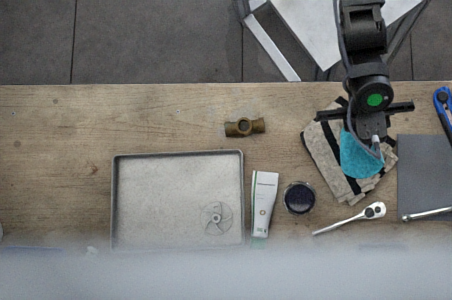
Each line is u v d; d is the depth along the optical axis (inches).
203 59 90.36
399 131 52.78
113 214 50.27
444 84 53.70
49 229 50.82
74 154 52.17
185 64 90.17
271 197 51.04
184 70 89.98
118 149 52.29
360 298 3.74
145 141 52.45
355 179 50.73
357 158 50.41
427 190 51.58
